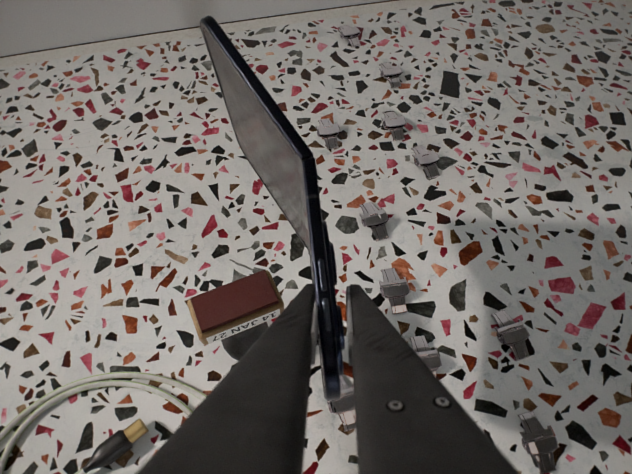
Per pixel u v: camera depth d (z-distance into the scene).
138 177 0.436
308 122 0.475
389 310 0.370
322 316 0.159
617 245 0.403
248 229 0.408
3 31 0.505
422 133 0.469
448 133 0.469
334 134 0.457
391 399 0.107
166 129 0.468
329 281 0.169
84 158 0.448
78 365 0.345
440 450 0.091
